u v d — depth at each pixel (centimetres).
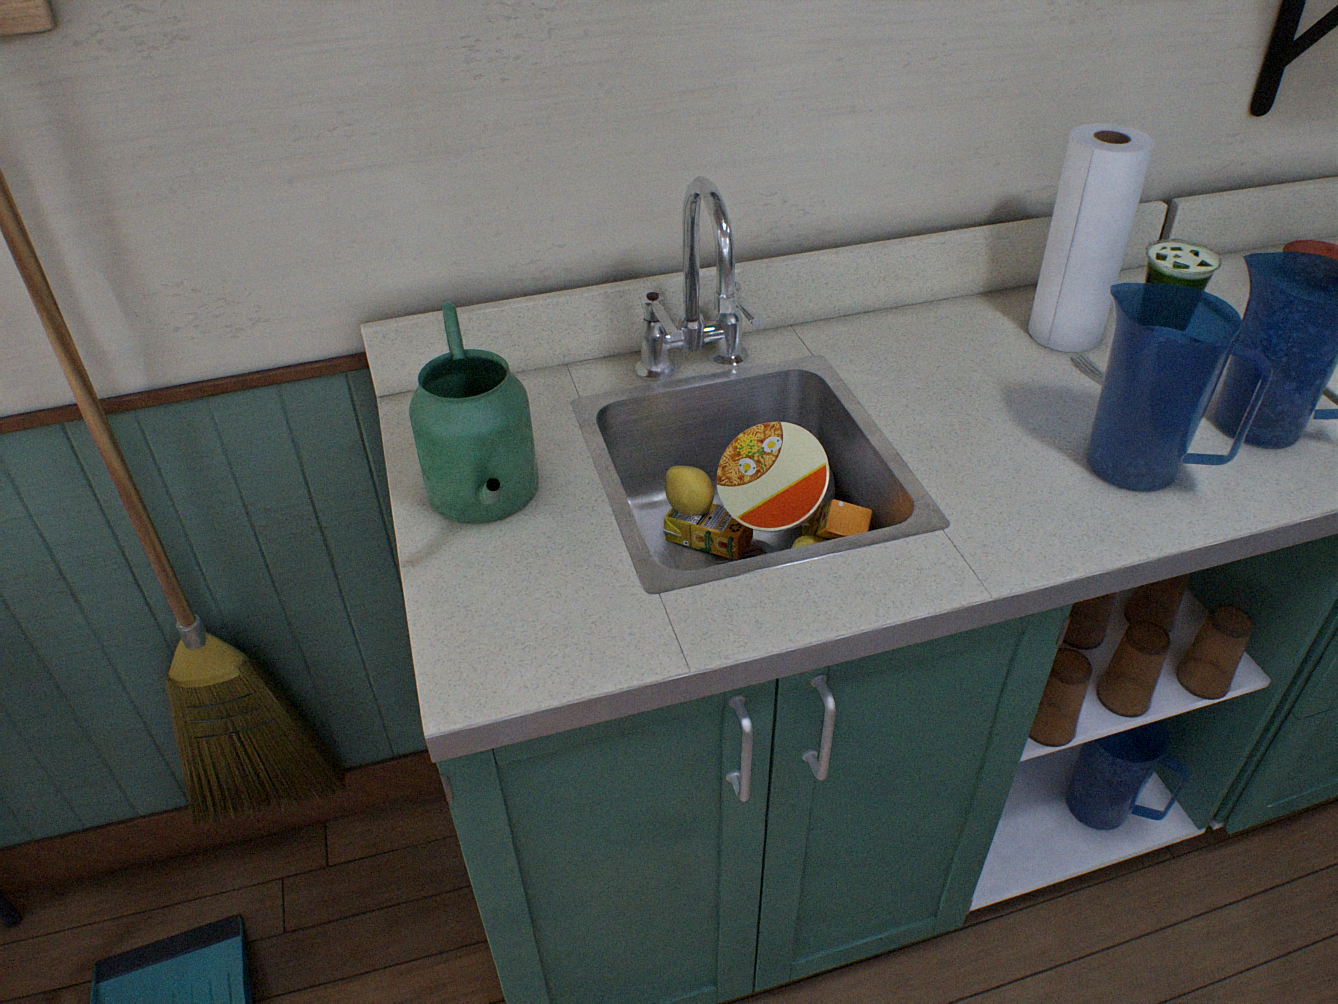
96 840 174.4
